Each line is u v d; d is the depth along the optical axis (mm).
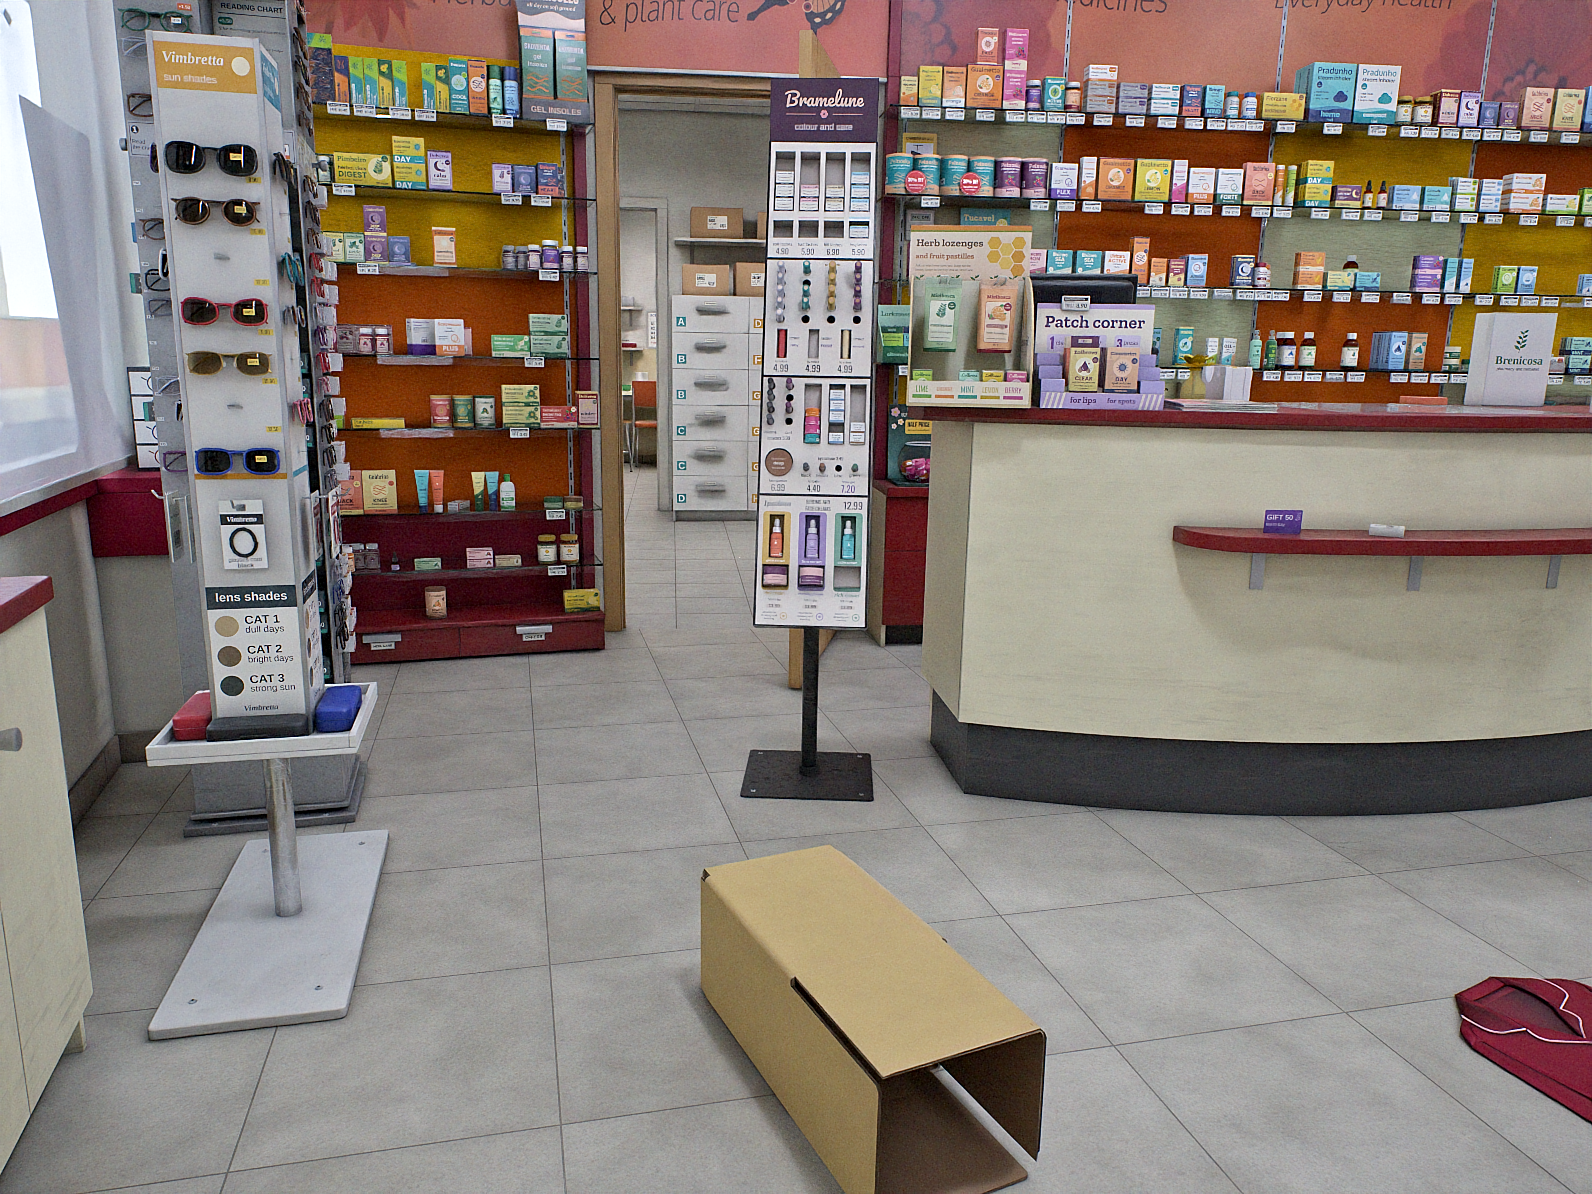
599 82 4100
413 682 3804
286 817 2144
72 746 2659
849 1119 1476
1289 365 4335
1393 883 2445
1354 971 2088
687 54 4082
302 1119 1642
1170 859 2545
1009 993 1997
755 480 7507
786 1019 1641
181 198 1818
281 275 1932
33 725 1589
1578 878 2484
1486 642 2730
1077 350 2585
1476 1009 1943
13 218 2274
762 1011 1724
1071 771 2827
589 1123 1643
